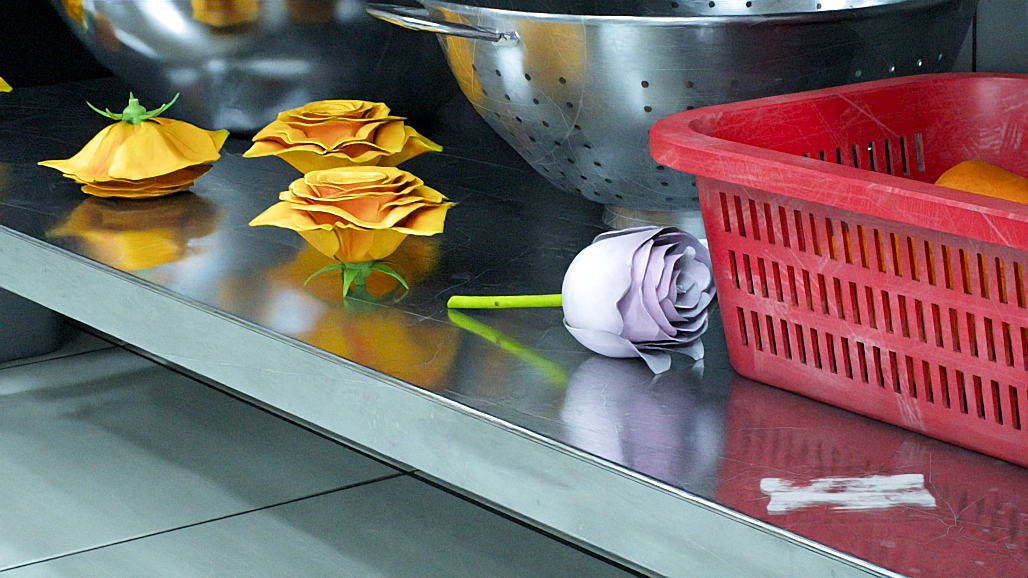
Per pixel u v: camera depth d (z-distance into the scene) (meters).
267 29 1.455
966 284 0.896
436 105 1.572
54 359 1.918
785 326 1.057
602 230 1.285
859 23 1.163
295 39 1.460
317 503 1.578
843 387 0.969
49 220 1.348
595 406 0.992
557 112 1.199
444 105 1.593
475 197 1.370
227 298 1.174
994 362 0.894
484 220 1.315
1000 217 0.847
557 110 1.198
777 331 0.991
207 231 1.310
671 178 1.211
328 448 1.685
